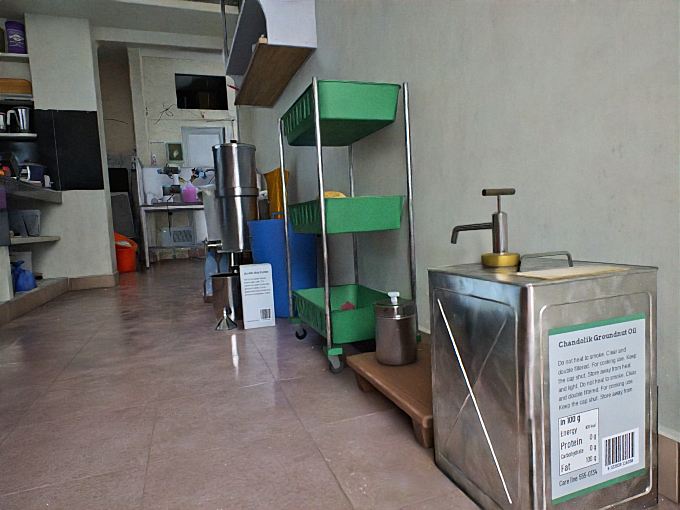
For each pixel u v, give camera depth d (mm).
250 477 756
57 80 3365
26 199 3318
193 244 5708
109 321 2156
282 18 1972
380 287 1570
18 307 2416
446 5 1070
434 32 1128
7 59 3314
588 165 733
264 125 3403
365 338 1263
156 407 1081
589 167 731
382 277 1547
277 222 1950
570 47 748
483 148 981
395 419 943
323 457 808
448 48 1076
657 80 618
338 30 1764
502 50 902
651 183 637
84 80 3426
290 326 1847
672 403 632
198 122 6645
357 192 1705
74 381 1301
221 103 7780
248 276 1836
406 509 651
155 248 5246
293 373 1267
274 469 776
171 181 6033
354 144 1696
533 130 840
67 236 3443
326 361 1359
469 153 1030
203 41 3832
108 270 3555
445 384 710
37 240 2890
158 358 1488
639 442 604
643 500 614
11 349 1716
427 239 1239
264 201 3095
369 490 701
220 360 1428
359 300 1675
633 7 642
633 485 605
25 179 2807
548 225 823
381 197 1244
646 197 645
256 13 2109
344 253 1901
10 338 1906
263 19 2175
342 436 882
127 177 6579
